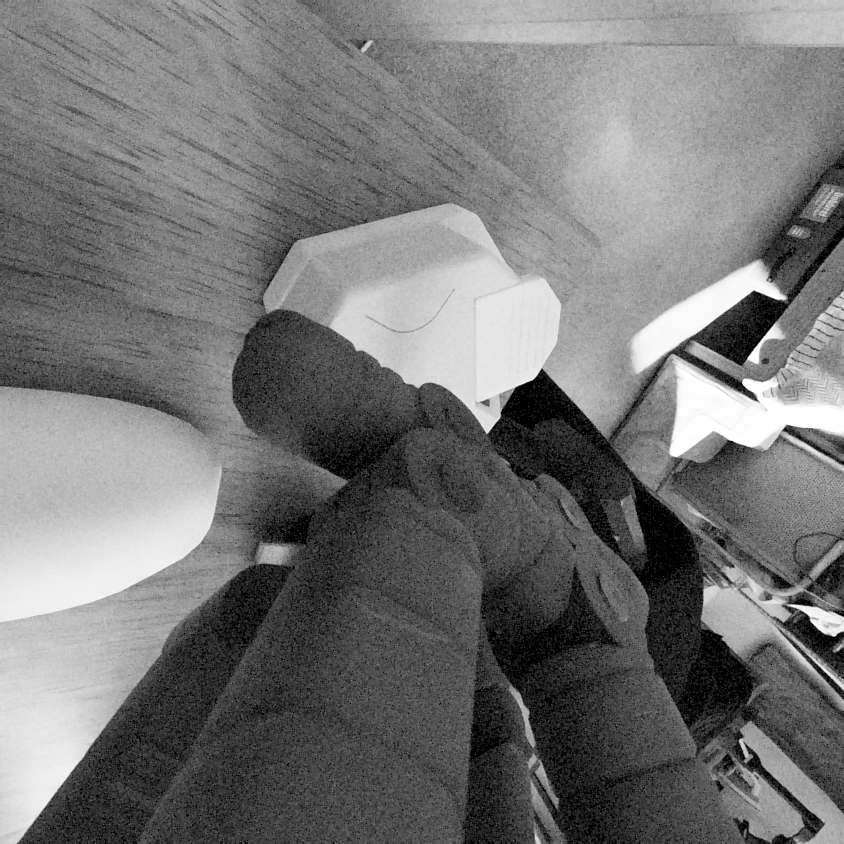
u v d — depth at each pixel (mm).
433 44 805
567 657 63
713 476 1877
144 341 127
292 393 53
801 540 1643
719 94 1176
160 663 64
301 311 119
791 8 165
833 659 2518
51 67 92
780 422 1644
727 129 1255
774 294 1673
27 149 97
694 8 189
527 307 138
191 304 128
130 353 127
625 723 57
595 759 56
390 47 777
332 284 112
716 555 2919
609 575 77
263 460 167
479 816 79
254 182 119
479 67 862
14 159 97
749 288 1753
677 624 315
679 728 59
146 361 130
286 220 128
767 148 1375
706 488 1889
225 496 167
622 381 1668
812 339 1464
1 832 205
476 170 147
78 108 97
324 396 54
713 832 52
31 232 104
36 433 106
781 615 2969
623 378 1661
